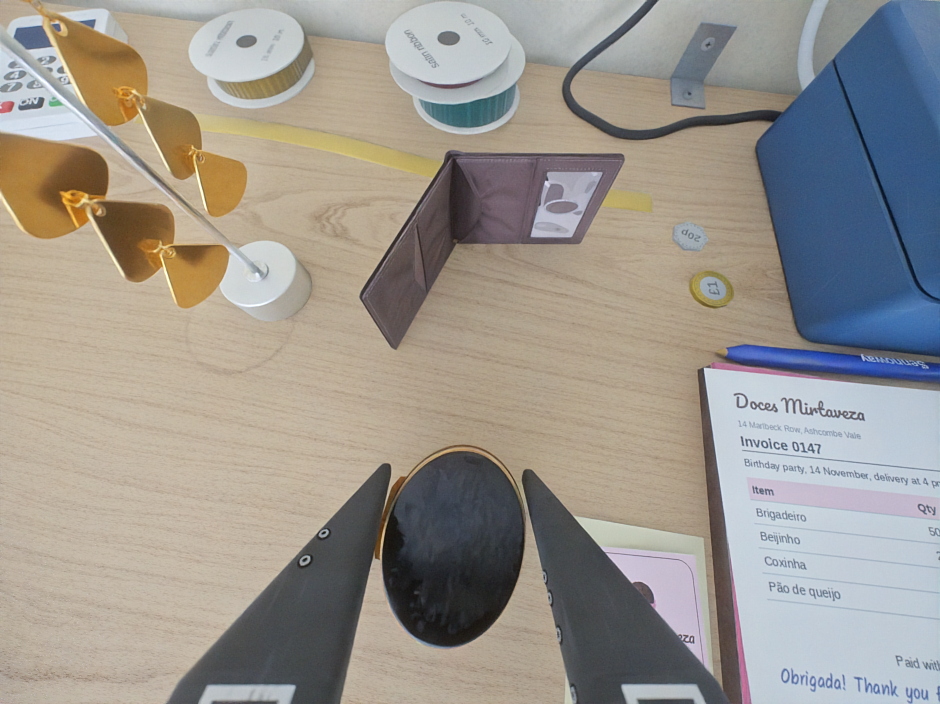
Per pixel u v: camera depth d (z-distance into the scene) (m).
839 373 0.170
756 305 0.189
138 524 0.149
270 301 0.165
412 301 0.168
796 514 0.140
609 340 0.181
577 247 0.200
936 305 0.134
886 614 0.129
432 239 0.158
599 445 0.162
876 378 0.175
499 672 0.133
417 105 0.238
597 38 0.249
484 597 0.117
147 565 0.144
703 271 0.192
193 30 0.266
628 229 0.205
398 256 0.132
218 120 0.231
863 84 0.162
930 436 0.151
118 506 0.152
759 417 0.153
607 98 0.244
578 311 0.186
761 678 0.122
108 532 0.148
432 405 0.168
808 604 0.129
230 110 0.236
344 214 0.207
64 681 0.131
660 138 0.231
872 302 0.148
